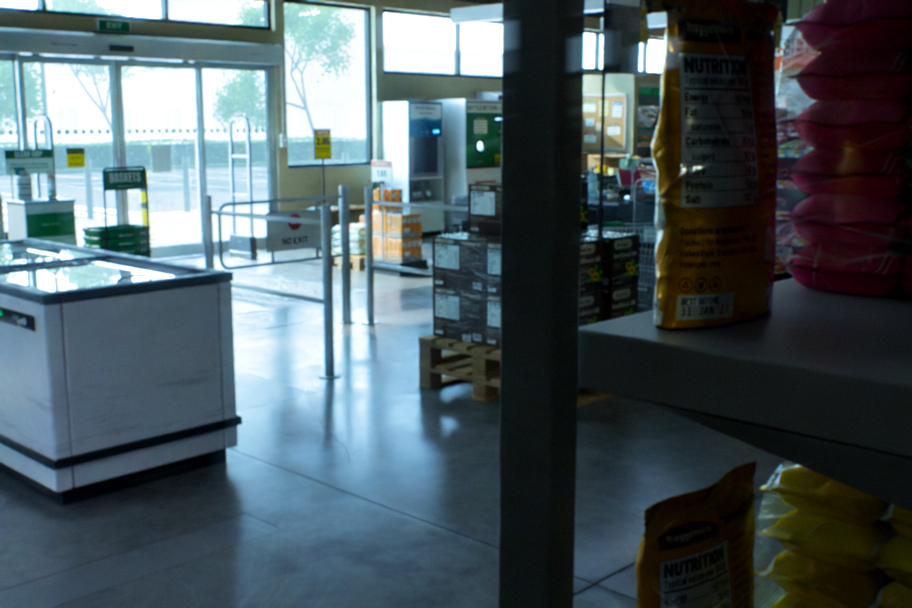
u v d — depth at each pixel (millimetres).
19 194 8275
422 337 5954
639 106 17755
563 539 627
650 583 644
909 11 690
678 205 607
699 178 603
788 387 533
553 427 607
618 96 14933
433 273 5938
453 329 5881
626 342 600
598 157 13467
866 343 581
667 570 645
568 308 604
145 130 11337
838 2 724
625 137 14929
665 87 596
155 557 3630
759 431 548
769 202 649
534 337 603
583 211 6193
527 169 591
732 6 633
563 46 573
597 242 5711
